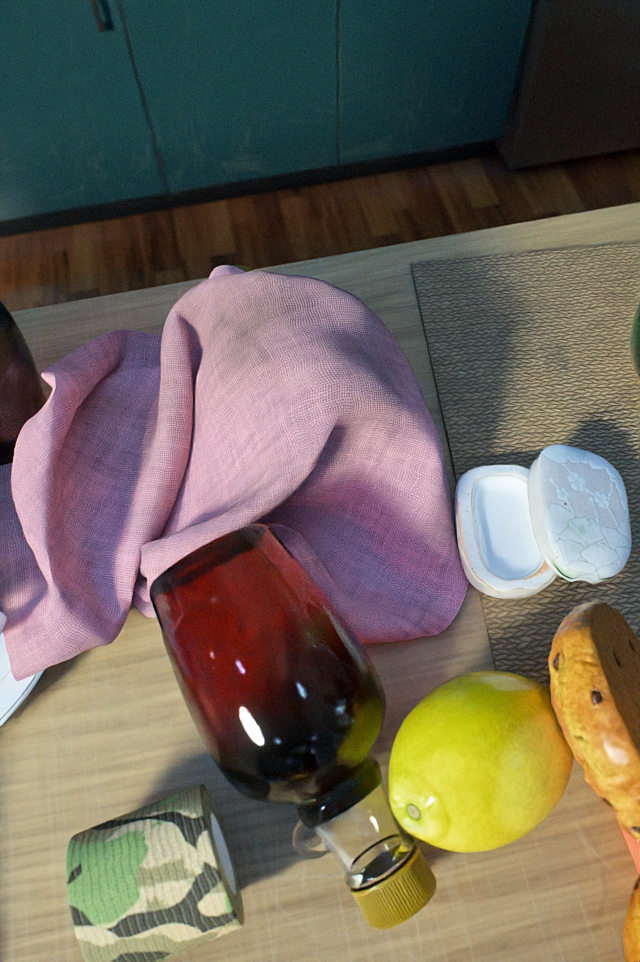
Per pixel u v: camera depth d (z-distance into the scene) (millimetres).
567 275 444
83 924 247
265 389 324
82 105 1478
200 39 1417
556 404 399
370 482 348
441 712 269
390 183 1844
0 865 301
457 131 1717
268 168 1694
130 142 1567
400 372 345
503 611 344
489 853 299
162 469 356
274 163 1686
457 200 1809
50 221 1774
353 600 336
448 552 351
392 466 342
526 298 436
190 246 1754
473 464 382
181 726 326
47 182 1606
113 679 337
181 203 1809
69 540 345
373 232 1762
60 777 317
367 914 272
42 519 325
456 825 252
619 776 242
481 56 1569
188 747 322
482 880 295
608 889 292
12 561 340
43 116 1480
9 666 330
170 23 1380
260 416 327
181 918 252
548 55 1554
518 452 385
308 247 1743
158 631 348
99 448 379
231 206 1818
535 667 331
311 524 366
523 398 402
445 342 422
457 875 296
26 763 320
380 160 1825
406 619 336
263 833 305
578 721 251
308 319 333
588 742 248
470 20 1497
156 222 1797
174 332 370
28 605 326
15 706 314
